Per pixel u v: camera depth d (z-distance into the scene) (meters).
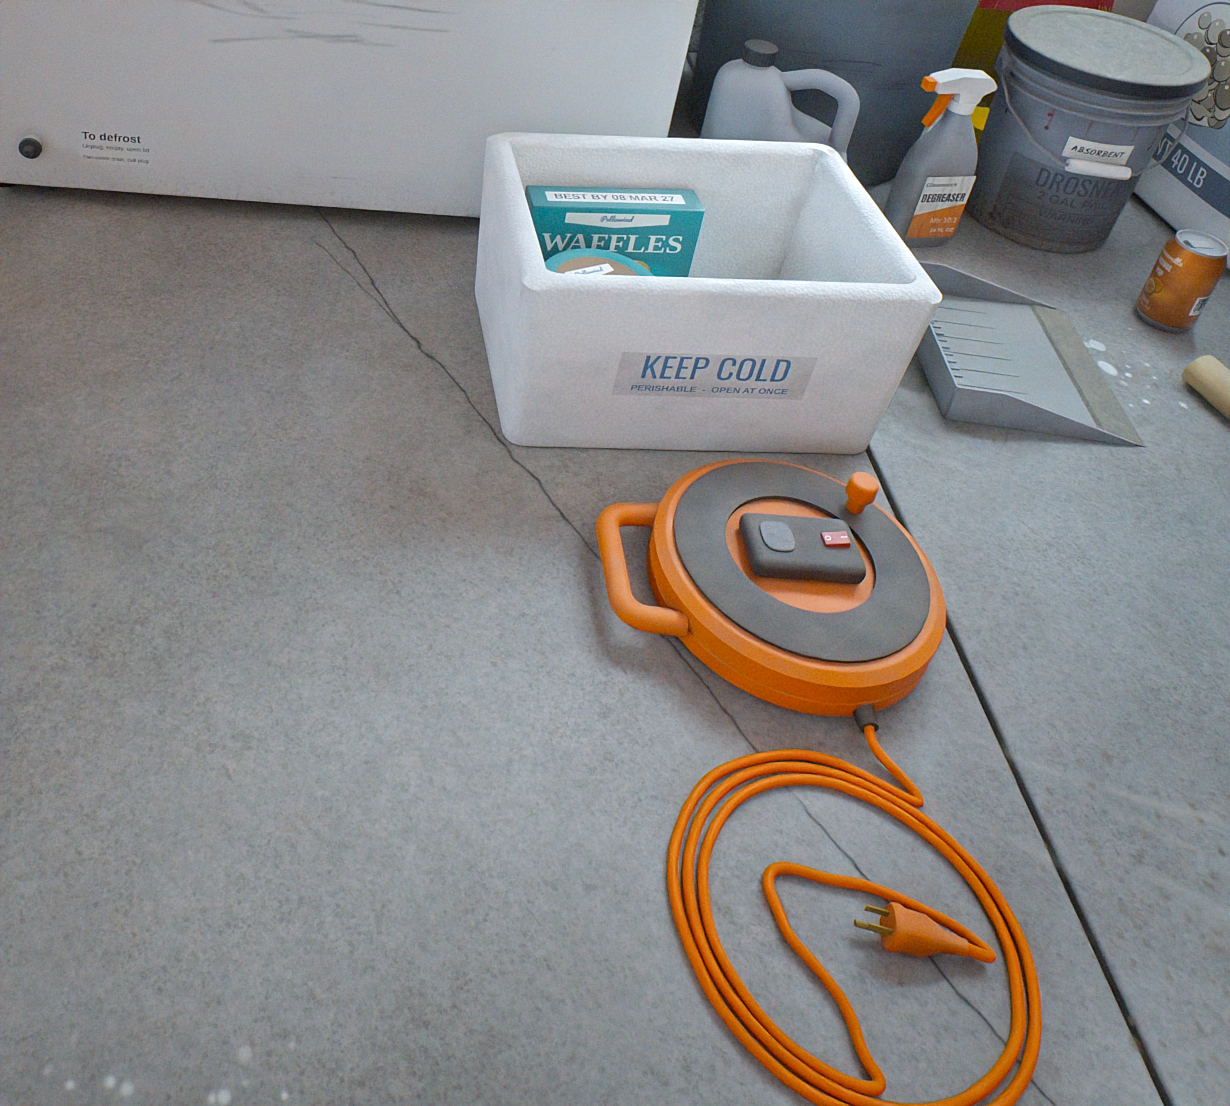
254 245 1.554
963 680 1.051
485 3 1.422
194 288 1.470
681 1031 0.805
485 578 1.118
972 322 1.489
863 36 1.610
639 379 1.212
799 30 1.641
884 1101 0.771
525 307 1.165
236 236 1.569
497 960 0.837
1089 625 1.109
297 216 1.617
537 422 1.244
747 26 1.701
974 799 0.957
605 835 0.917
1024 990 0.838
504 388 1.261
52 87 1.510
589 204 1.355
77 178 1.579
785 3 1.638
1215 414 1.371
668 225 1.367
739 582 1.051
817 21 1.622
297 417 1.287
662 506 1.137
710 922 0.859
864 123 1.685
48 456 1.220
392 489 1.207
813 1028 0.811
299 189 1.571
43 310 1.418
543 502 1.203
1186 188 1.664
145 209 1.612
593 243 1.376
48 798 0.918
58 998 0.802
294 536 1.149
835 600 1.047
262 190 1.574
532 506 1.197
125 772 0.939
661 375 1.209
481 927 0.855
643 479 1.237
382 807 0.926
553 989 0.823
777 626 1.014
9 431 1.247
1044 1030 0.817
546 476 1.233
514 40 1.445
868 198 1.308
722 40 1.757
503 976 0.828
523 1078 0.777
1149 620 1.118
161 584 1.093
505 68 1.465
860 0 1.584
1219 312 1.541
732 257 1.459
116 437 1.248
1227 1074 0.801
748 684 1.014
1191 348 1.474
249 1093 0.762
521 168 1.393
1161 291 1.481
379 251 1.558
